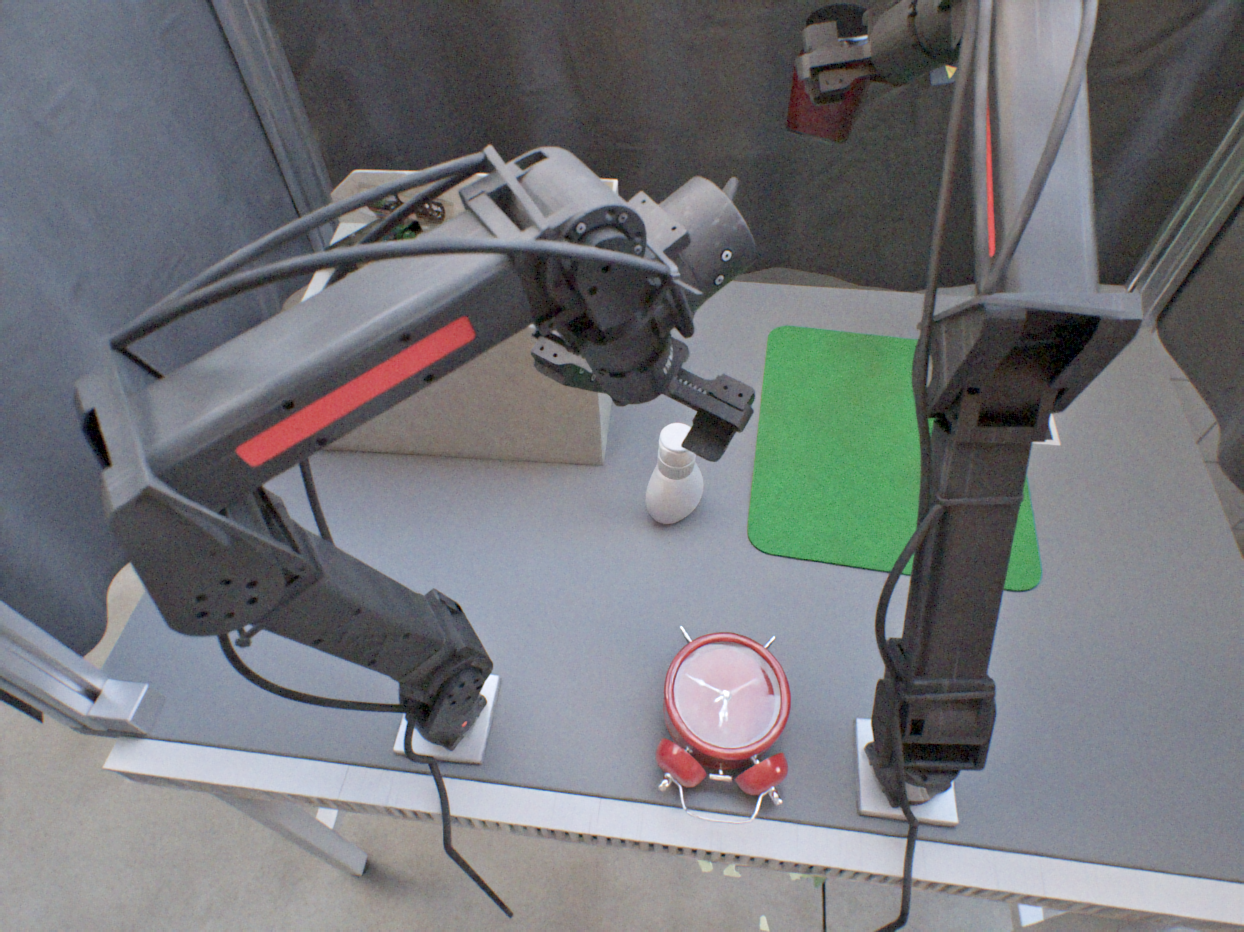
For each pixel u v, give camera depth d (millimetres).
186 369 359
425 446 894
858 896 1340
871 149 925
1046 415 489
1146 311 996
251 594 397
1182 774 677
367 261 313
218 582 378
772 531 831
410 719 629
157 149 785
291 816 1082
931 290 488
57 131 690
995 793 671
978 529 524
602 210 368
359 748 706
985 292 417
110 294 770
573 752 699
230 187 933
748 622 772
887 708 591
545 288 387
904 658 591
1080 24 406
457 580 808
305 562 425
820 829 659
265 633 776
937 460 533
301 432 366
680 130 941
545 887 1359
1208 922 630
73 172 713
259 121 946
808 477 873
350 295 368
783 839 655
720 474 883
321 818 1231
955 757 616
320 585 450
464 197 385
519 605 789
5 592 669
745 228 439
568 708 723
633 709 722
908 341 1000
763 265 1092
